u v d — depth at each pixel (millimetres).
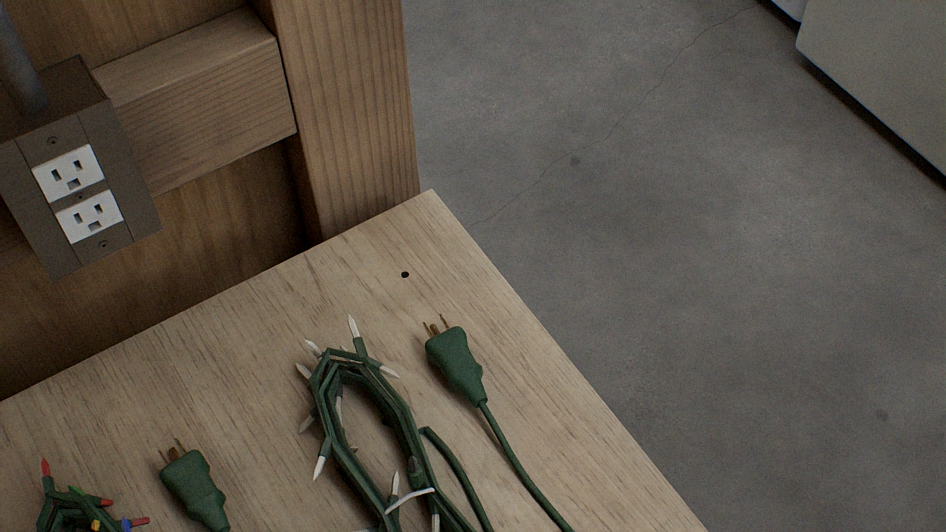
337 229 880
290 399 761
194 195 826
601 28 2198
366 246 834
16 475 734
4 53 572
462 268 820
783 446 1670
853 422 1690
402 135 842
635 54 2154
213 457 737
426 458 705
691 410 1710
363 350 740
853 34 1934
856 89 1993
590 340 1787
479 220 1933
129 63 697
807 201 1936
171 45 706
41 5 647
